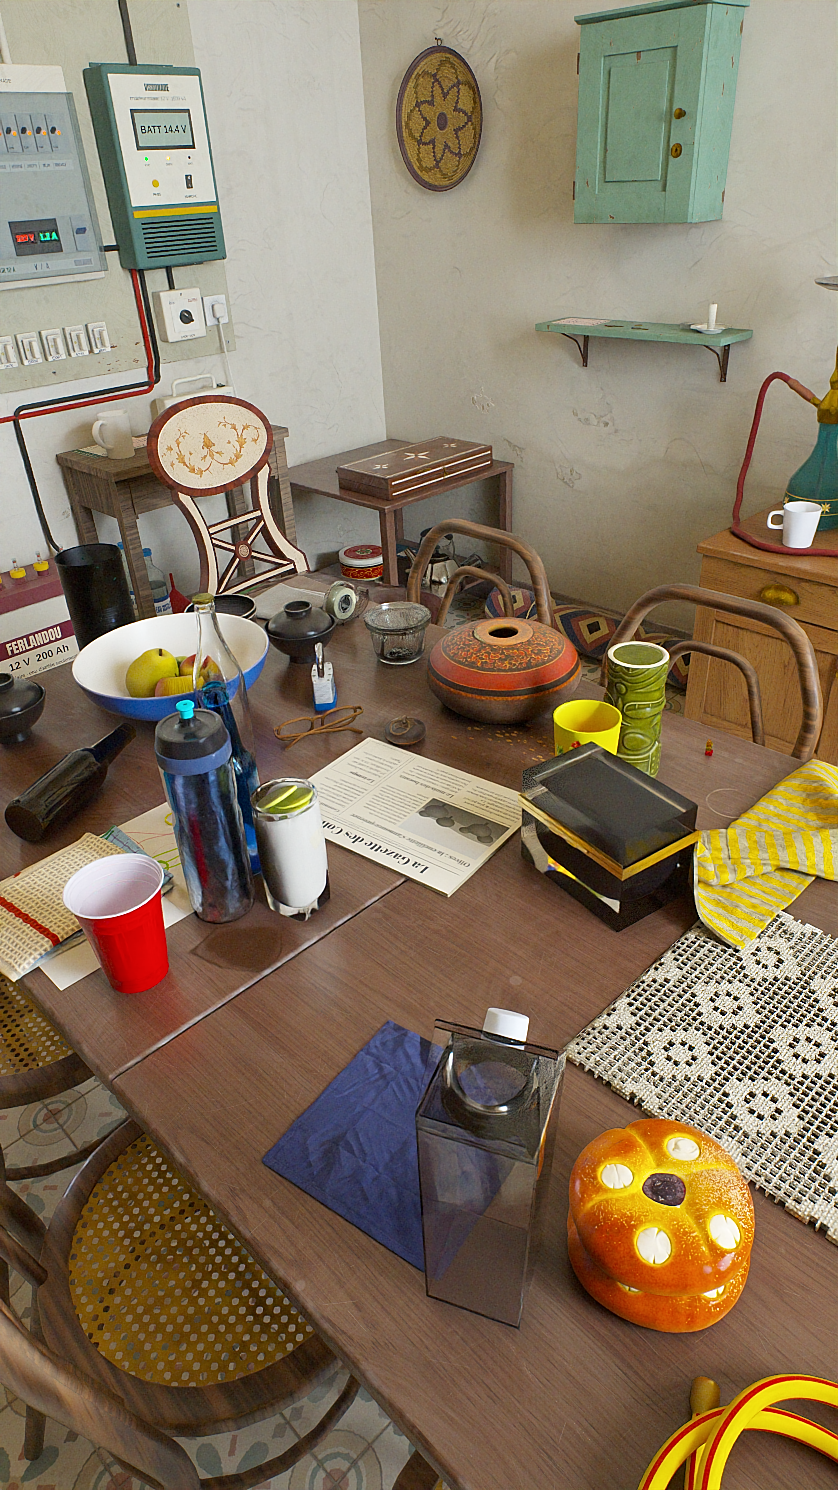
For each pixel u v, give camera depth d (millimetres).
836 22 2084
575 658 1330
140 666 1368
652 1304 624
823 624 2175
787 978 897
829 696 2248
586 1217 645
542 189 2763
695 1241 621
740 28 2212
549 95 2629
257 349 3139
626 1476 564
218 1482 975
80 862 1074
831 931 949
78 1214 1045
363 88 3075
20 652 2645
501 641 1307
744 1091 787
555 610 3162
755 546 2262
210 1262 996
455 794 1181
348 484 3043
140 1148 1117
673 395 2733
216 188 2721
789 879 1014
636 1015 868
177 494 2319
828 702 2247
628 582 3126
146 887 933
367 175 3204
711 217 2395
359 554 3452
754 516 2465
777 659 2307
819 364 2407
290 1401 890
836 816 1072
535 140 2715
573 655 1329
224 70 2738
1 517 2734
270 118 2888
